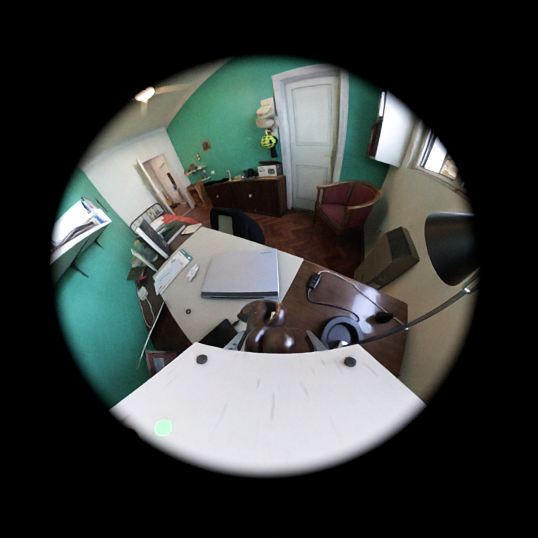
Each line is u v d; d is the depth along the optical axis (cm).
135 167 123.2
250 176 169.9
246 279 42.0
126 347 19.2
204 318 36.6
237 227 74.2
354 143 66.3
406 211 42.2
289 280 40.8
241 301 38.9
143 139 94.9
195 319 36.7
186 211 335.0
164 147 151.5
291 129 91.5
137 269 59.0
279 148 117.3
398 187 49.9
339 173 106.2
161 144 139.7
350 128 54.6
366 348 22.2
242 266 45.9
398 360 15.7
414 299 27.1
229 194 205.9
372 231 102.8
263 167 138.2
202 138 135.8
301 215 188.7
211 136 128.7
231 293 39.5
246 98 59.6
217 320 35.7
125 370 12.2
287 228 171.3
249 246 54.6
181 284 47.8
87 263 20.6
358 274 87.0
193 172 234.6
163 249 59.4
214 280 44.1
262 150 129.8
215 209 77.6
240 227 73.0
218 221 84.9
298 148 112.3
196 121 101.2
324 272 40.5
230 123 100.2
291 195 186.4
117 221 110.1
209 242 62.9
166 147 155.7
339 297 33.9
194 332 33.7
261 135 108.1
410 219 38.3
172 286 48.0
